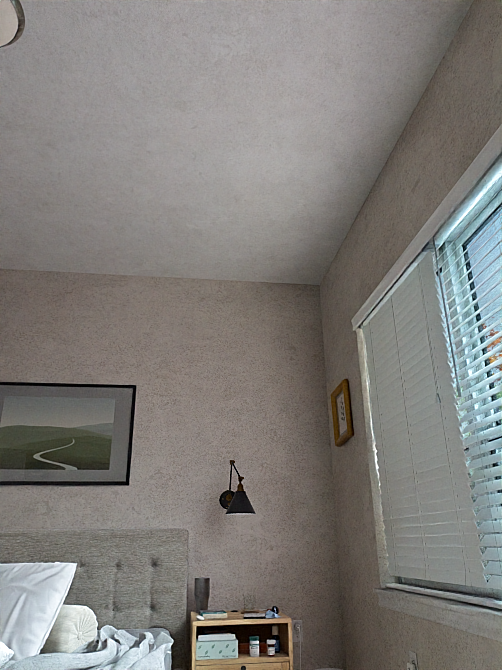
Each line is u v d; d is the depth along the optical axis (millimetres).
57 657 1623
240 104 2358
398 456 2538
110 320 3670
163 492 3284
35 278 3715
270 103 2355
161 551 3040
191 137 2544
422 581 2357
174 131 2506
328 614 3146
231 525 3264
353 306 3170
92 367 3526
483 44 1843
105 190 2912
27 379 3438
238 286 3907
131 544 3030
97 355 3562
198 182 2859
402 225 2486
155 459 3354
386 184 2709
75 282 3744
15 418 3314
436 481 2145
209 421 3493
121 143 2575
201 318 3769
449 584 2123
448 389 2082
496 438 1852
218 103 2351
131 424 3385
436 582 2230
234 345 3724
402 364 2515
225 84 2255
